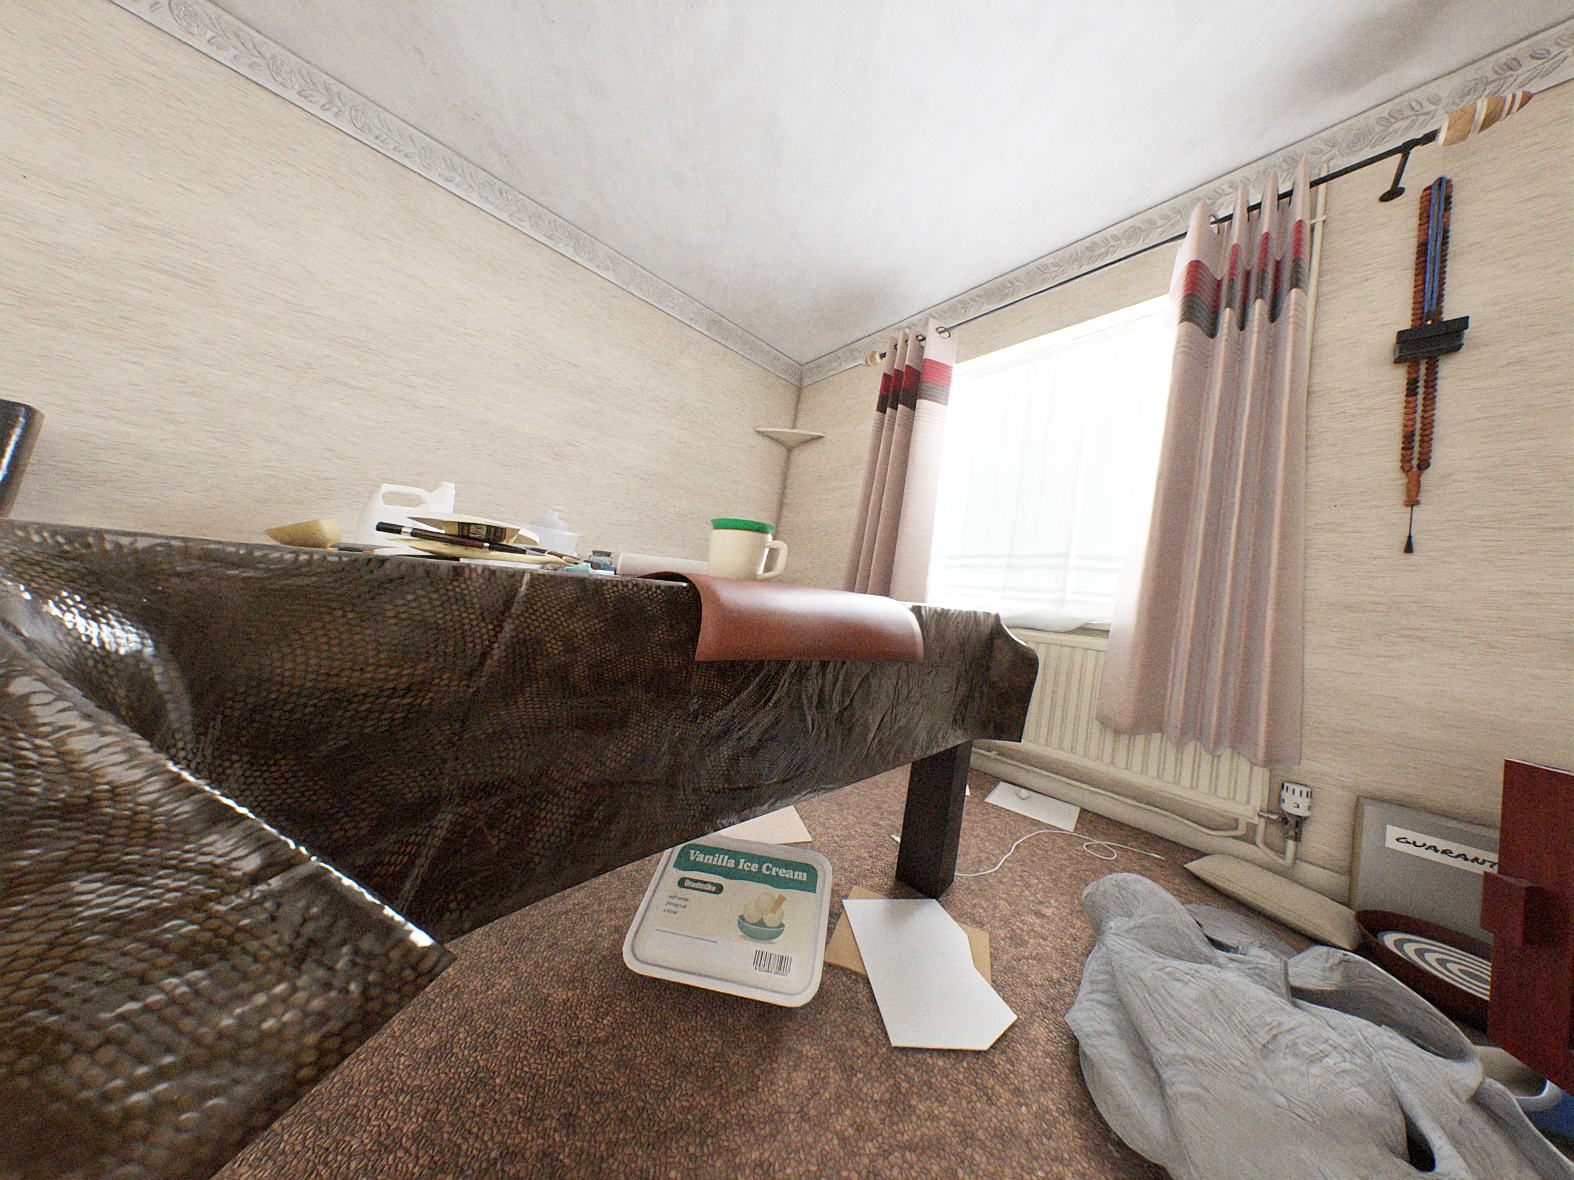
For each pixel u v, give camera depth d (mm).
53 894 111
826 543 2196
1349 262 1071
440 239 1407
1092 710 1257
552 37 1034
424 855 230
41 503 974
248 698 185
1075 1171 433
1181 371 1116
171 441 1085
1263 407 1087
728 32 995
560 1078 472
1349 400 1035
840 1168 419
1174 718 1029
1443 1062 459
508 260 1536
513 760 262
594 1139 423
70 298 981
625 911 715
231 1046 113
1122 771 1181
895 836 1013
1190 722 1051
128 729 128
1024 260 1560
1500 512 870
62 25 952
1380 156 964
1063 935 753
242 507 1169
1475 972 697
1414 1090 413
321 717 201
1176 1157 395
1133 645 1099
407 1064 471
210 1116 106
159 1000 111
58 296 971
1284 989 537
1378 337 1019
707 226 1540
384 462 1353
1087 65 994
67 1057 102
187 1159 102
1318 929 783
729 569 551
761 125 1188
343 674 204
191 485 1110
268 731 189
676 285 1862
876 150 1225
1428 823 821
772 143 1233
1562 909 481
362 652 208
